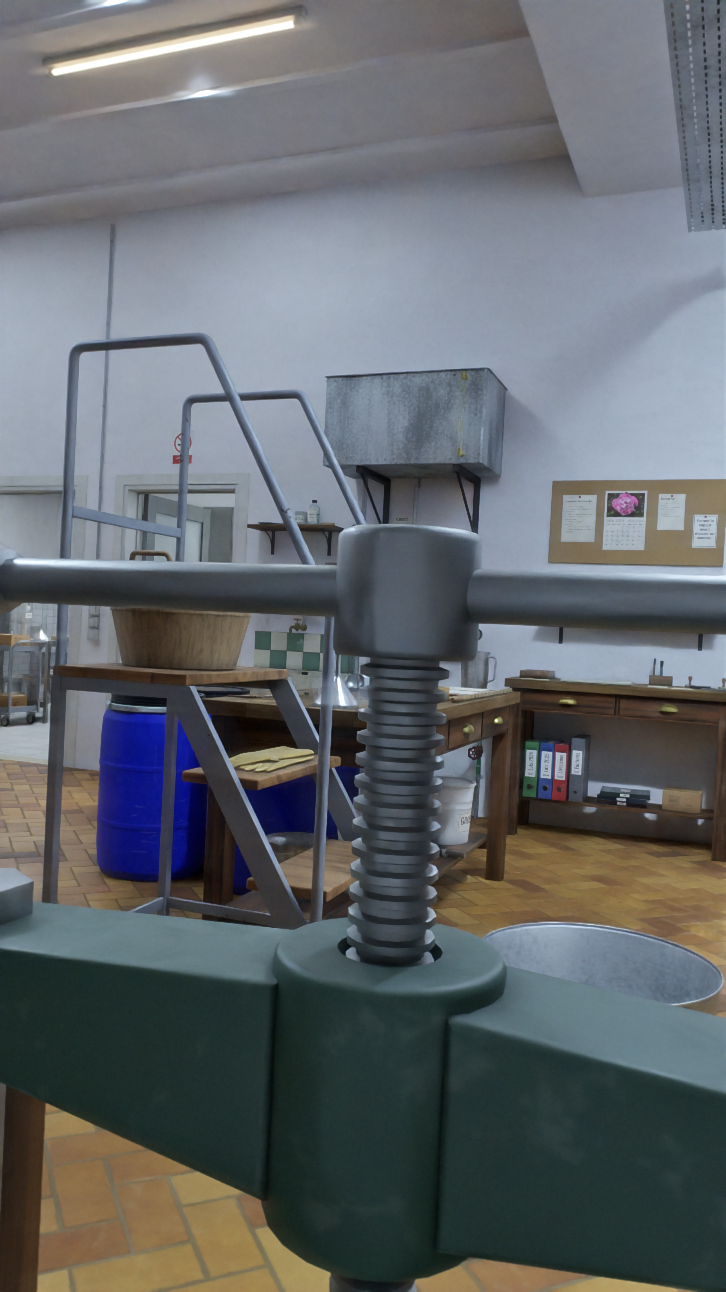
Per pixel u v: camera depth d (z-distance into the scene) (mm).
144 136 5998
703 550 5510
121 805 4115
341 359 6344
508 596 320
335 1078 308
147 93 5384
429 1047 306
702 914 4063
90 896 3877
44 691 9906
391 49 4863
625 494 5668
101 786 4208
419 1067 305
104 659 7029
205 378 6719
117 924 400
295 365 6466
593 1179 288
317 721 3022
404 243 6183
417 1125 305
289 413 6482
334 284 6362
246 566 361
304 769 2632
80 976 355
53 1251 1706
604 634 5725
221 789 2383
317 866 2286
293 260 6471
